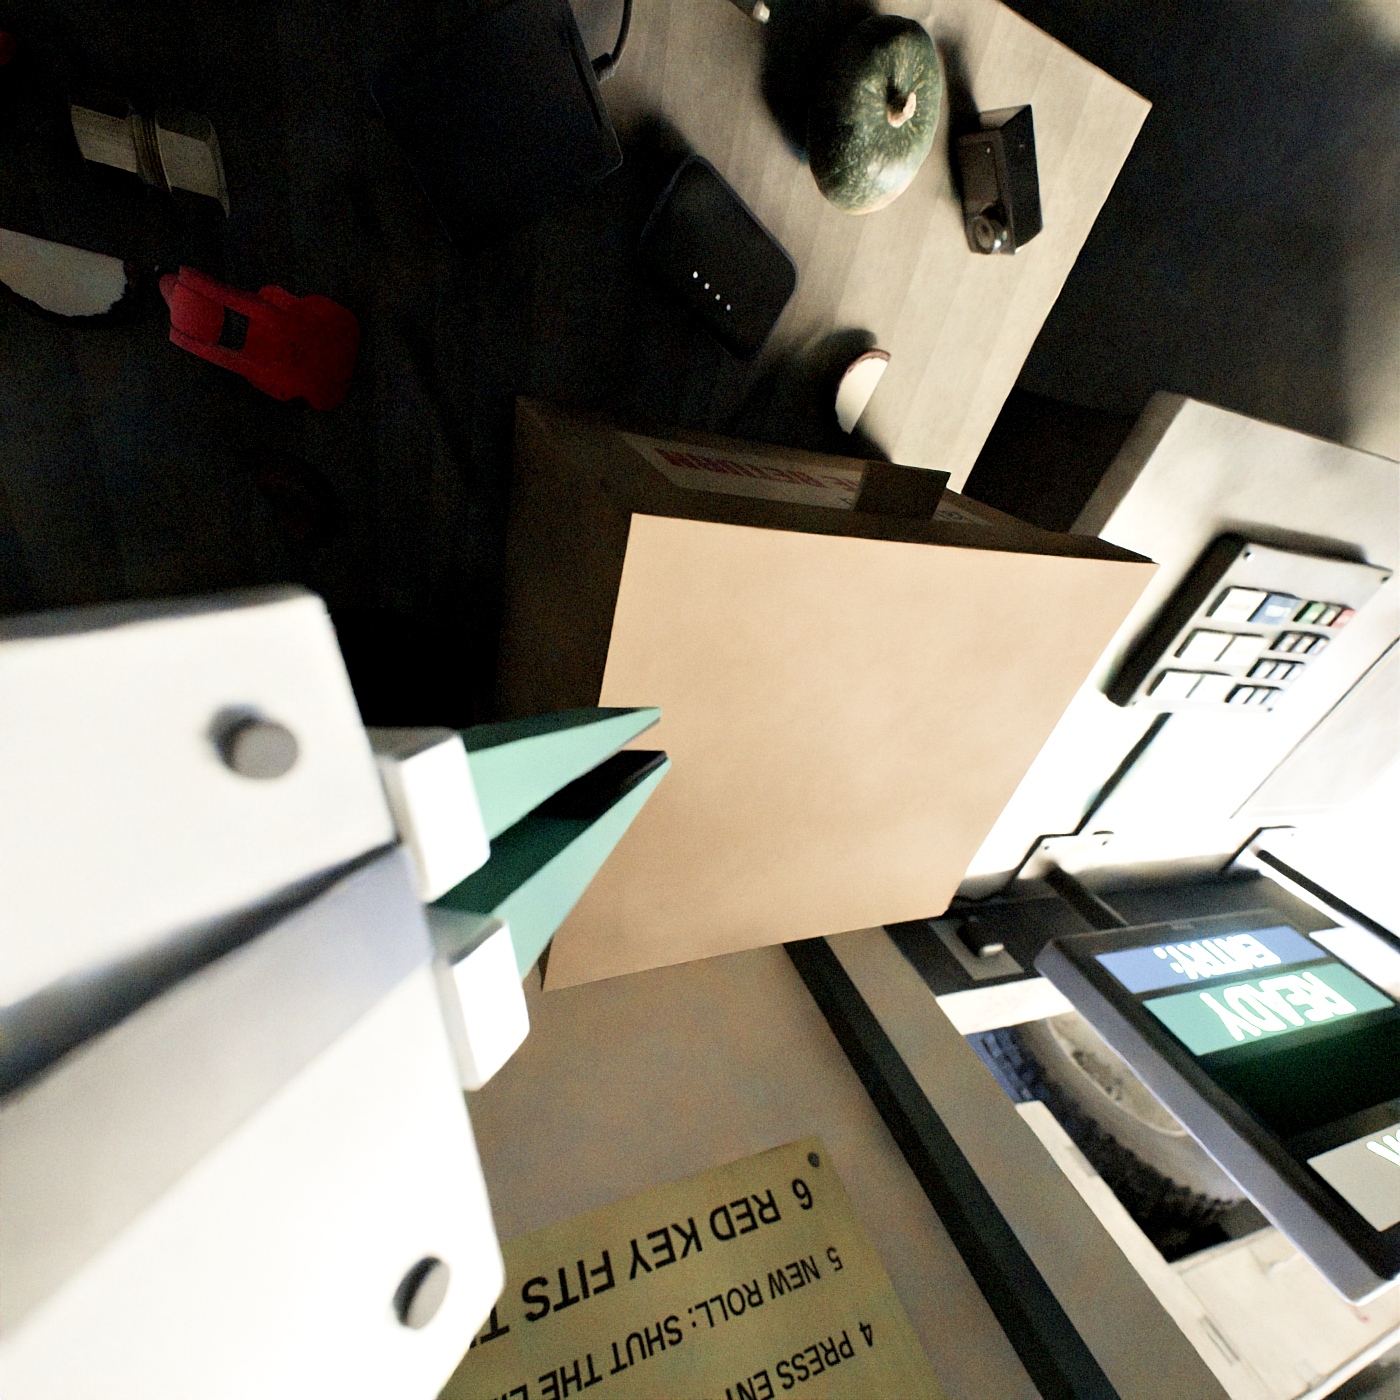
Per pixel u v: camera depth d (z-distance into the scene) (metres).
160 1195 0.054
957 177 0.451
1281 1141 0.589
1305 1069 0.668
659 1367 0.426
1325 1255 0.548
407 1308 0.077
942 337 0.506
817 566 0.292
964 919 0.863
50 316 0.331
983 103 0.437
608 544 0.275
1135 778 0.883
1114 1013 0.672
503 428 0.429
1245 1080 0.634
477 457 0.432
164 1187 0.055
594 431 0.385
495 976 0.096
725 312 0.427
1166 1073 0.635
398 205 0.360
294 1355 0.068
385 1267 0.076
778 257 0.422
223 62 0.319
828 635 0.317
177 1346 0.059
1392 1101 0.668
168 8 0.307
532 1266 0.447
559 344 0.416
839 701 0.345
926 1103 0.571
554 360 0.419
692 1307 0.453
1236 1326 2.296
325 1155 0.069
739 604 0.288
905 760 0.394
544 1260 0.451
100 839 0.054
